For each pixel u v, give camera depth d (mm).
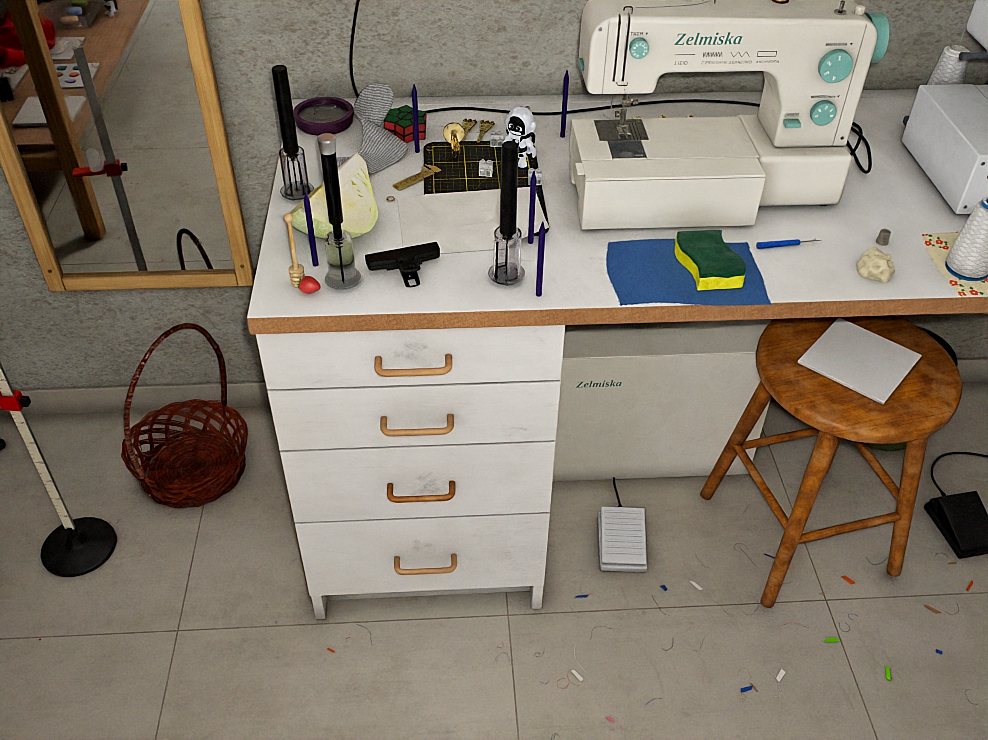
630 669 1692
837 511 1961
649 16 1250
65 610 1763
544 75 1670
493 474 1488
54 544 1852
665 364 1798
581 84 1686
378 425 1398
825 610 1787
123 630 1734
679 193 1346
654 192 1342
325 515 1529
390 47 1618
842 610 1788
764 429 2129
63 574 1812
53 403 2113
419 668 1688
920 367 1580
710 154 1374
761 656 1715
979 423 2153
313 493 1491
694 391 1852
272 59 1620
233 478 1981
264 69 1631
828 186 1407
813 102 1342
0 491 1967
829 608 1791
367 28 1594
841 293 1287
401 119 1555
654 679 1679
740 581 1832
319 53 1618
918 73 1713
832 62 1291
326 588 1664
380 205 1427
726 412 1898
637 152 1395
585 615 1772
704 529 1922
